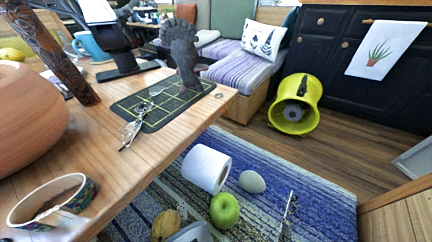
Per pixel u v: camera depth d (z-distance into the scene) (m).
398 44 0.884
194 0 1.951
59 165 0.225
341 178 0.938
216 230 0.341
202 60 1.732
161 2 2.588
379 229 0.327
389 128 1.268
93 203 0.183
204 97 0.365
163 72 0.484
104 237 0.364
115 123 0.296
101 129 0.284
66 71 0.285
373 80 1.101
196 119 0.302
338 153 1.082
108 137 0.268
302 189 0.415
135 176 0.210
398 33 0.861
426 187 0.268
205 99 0.358
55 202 0.185
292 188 0.415
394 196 0.324
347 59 1.114
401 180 0.922
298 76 1.205
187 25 0.269
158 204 0.389
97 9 0.337
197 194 0.404
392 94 1.087
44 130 0.202
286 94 1.048
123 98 0.363
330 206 0.383
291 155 1.075
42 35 0.245
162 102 0.347
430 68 0.908
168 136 0.267
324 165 1.010
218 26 1.929
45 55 0.257
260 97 1.303
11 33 0.788
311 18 1.085
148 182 0.224
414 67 0.948
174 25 0.266
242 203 0.383
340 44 1.083
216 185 0.357
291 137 1.207
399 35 0.863
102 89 0.403
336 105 1.363
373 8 0.907
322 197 0.401
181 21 0.263
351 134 1.222
